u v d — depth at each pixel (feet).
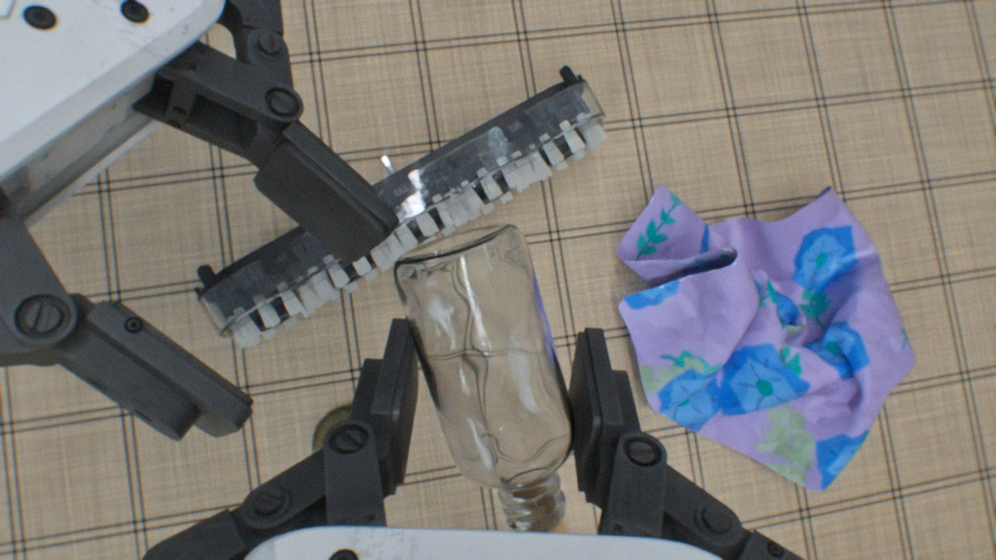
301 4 1.362
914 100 1.503
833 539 1.375
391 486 0.515
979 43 1.539
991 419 1.444
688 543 0.452
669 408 1.250
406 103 1.366
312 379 1.289
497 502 1.305
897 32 1.516
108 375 0.428
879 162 1.476
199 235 1.292
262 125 0.550
